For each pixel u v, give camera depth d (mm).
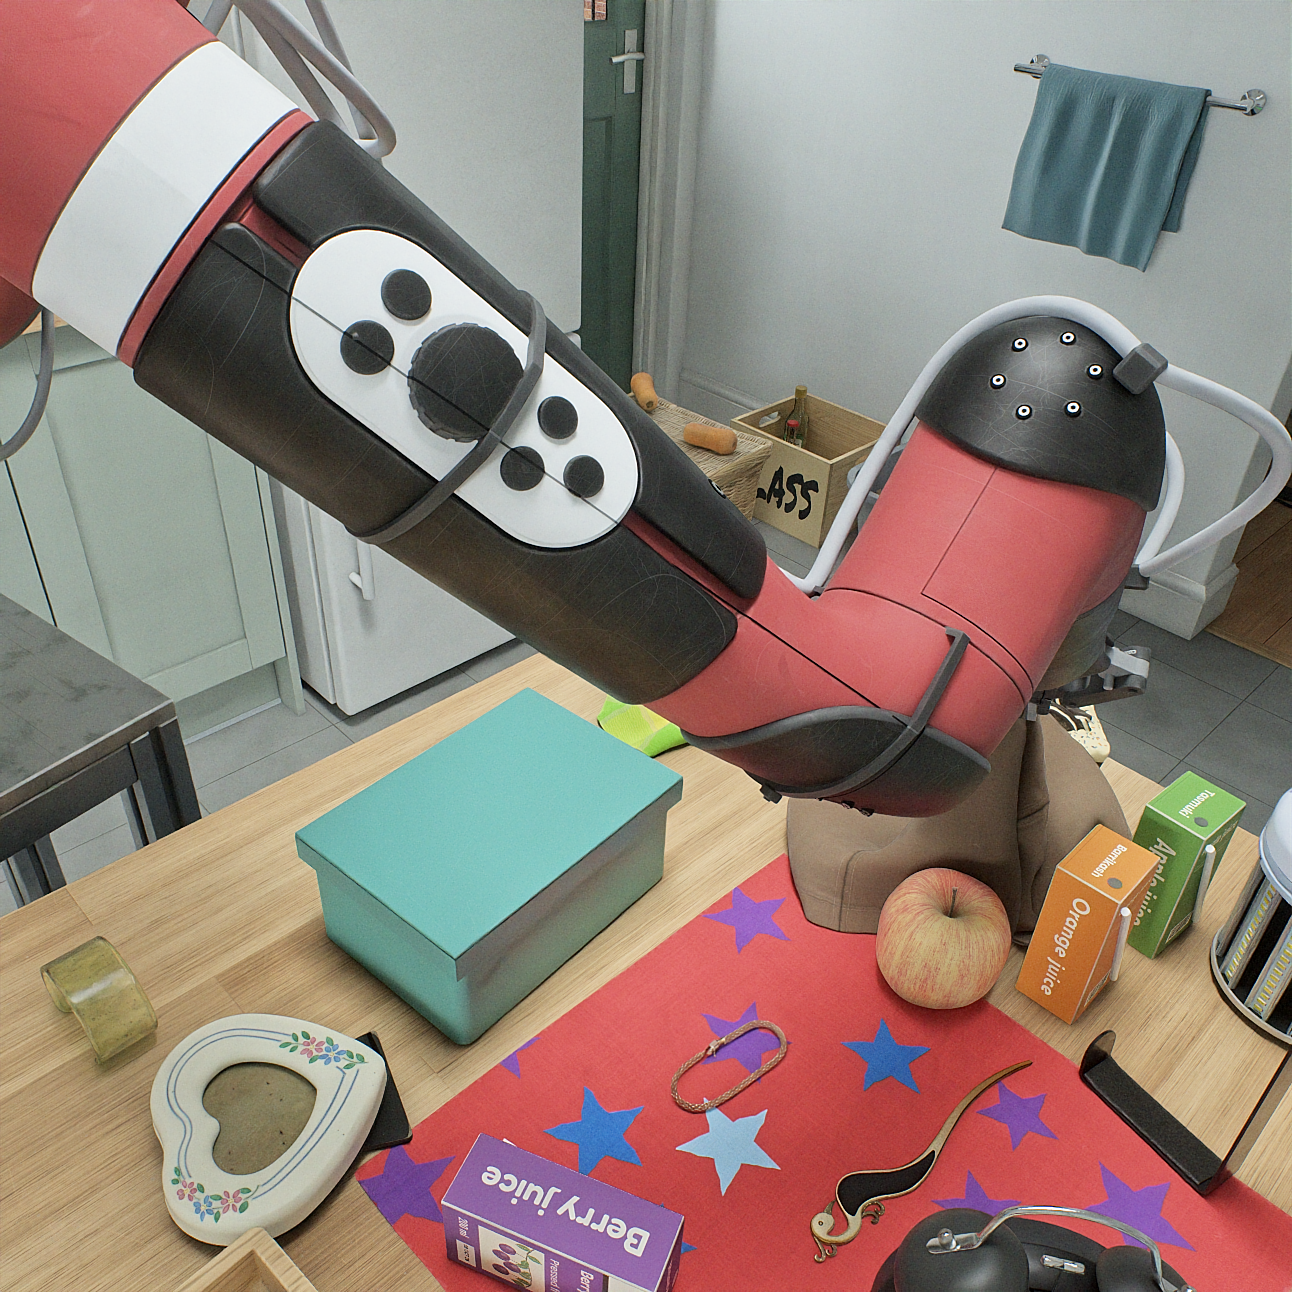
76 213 286
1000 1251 428
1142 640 2666
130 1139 600
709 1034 666
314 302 300
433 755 721
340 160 309
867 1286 553
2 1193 574
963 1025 678
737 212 3173
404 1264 553
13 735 804
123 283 296
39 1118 607
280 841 778
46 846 1168
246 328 299
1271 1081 538
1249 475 2477
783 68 2895
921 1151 611
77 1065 633
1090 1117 632
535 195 2011
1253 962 690
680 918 737
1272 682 2550
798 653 367
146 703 839
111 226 288
